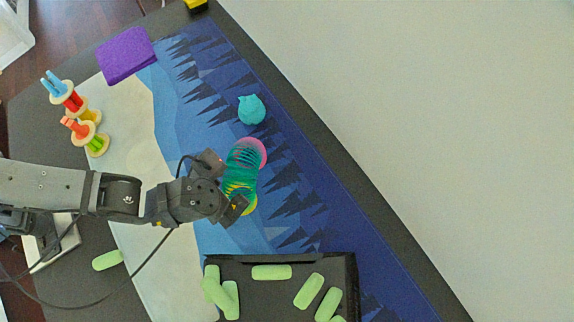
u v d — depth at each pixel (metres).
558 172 0.244
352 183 0.697
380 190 0.681
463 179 0.400
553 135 0.232
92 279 0.595
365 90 0.513
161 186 0.394
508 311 0.427
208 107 0.779
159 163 0.714
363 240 0.643
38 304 1.189
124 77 0.820
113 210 0.357
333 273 0.613
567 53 0.180
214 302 0.559
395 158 0.547
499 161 0.319
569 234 0.256
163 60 0.852
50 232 0.610
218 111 0.773
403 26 0.345
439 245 0.557
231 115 0.768
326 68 0.591
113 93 0.805
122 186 0.375
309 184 0.695
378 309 0.583
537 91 0.227
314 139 0.742
